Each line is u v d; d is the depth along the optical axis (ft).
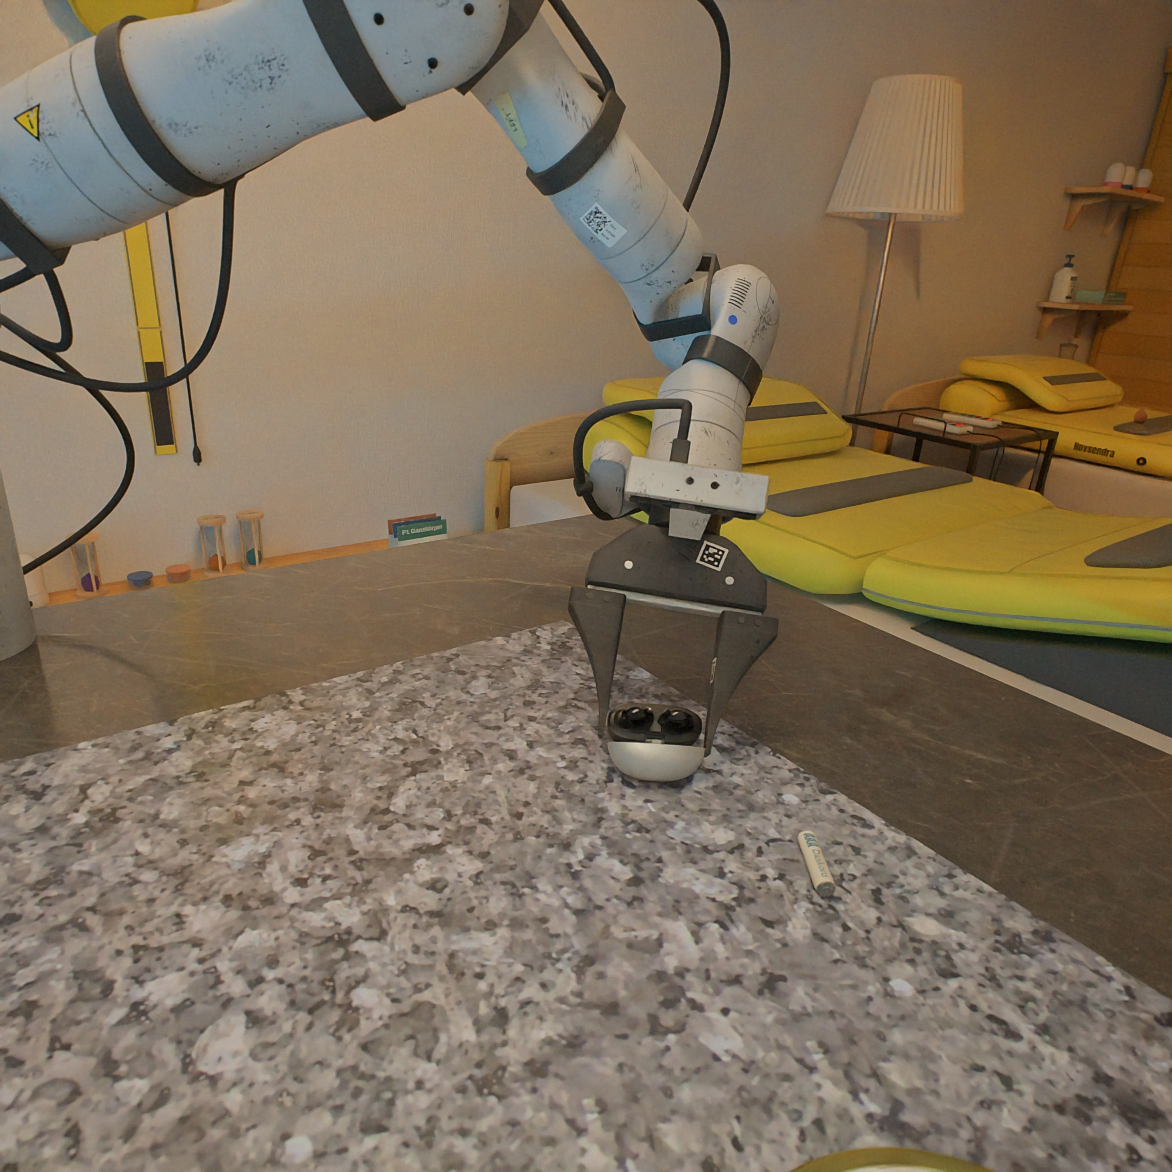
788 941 1.362
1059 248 10.899
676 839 1.586
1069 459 8.332
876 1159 0.993
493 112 1.784
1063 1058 1.185
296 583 2.681
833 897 1.463
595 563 1.895
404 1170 0.995
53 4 4.278
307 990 1.225
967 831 1.670
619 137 1.779
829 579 4.290
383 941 1.318
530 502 6.120
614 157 1.771
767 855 1.557
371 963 1.277
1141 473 7.903
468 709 1.991
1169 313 11.394
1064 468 8.088
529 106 1.737
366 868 1.469
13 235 1.615
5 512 2.075
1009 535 4.604
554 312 6.672
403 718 1.938
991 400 9.114
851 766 1.866
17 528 4.969
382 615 2.486
